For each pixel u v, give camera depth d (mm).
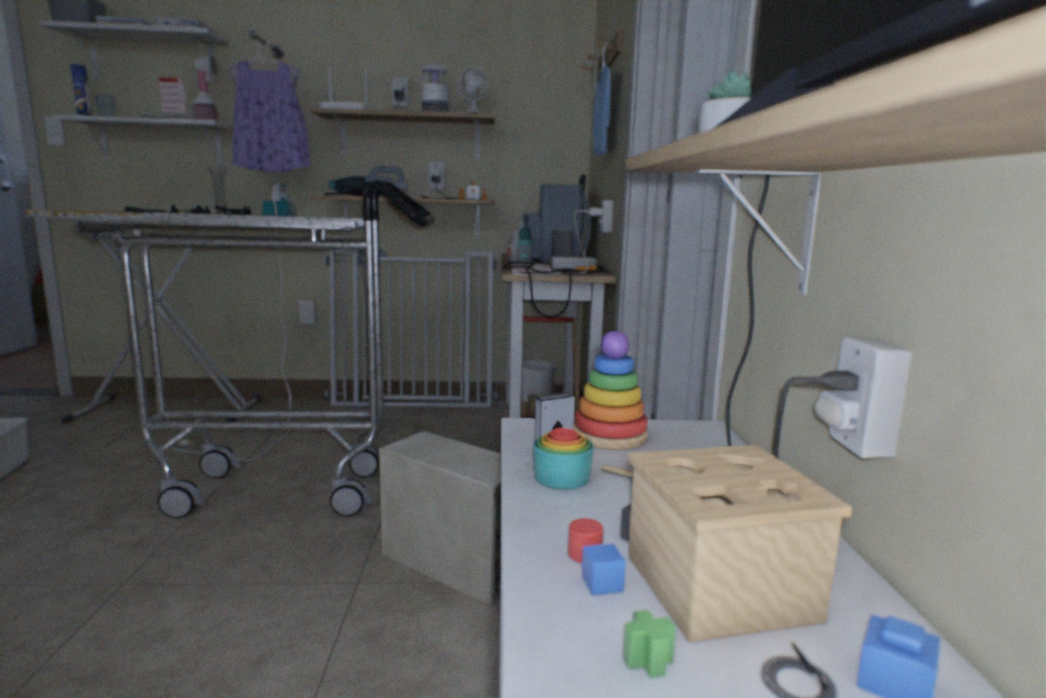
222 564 1764
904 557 654
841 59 535
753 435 1040
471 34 2882
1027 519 505
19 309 3982
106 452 2500
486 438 2740
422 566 1735
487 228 3074
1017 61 222
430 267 3104
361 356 3189
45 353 3980
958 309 583
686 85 1949
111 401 3105
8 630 1486
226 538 1896
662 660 518
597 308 2282
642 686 512
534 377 2963
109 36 2778
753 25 1055
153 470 2348
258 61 2872
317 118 2935
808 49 592
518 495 837
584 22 2889
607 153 2517
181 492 1986
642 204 2066
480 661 1416
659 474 622
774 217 974
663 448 1011
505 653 545
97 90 2874
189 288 3082
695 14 1906
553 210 2648
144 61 2855
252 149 2740
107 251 3029
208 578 1698
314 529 1958
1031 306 504
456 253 3094
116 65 2854
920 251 636
